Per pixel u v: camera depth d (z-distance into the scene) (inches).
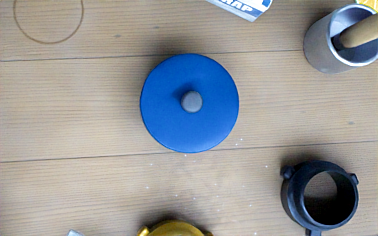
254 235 26.00
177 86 23.70
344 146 26.63
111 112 25.44
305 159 26.39
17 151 24.92
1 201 24.77
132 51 25.63
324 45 24.00
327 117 26.58
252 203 26.04
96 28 25.48
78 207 25.14
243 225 25.96
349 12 24.76
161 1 25.85
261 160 26.15
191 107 22.95
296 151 26.35
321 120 26.54
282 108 26.34
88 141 25.28
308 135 26.44
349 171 26.62
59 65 25.24
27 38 25.12
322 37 24.06
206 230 25.76
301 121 26.43
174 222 24.59
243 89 26.16
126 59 25.59
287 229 26.19
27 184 24.92
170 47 25.83
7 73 24.97
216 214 25.83
